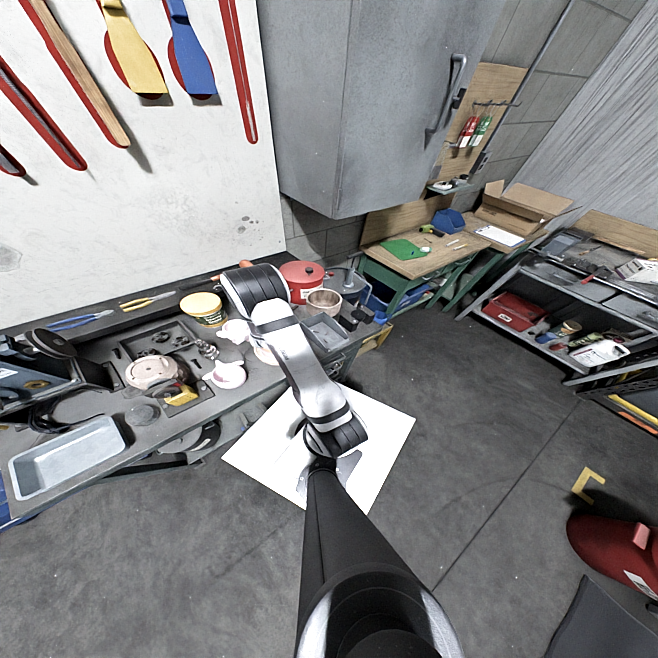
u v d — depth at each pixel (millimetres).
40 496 523
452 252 1424
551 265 1410
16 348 474
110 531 1113
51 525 1109
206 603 998
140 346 782
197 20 466
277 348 277
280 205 897
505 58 939
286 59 528
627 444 1587
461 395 1718
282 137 684
